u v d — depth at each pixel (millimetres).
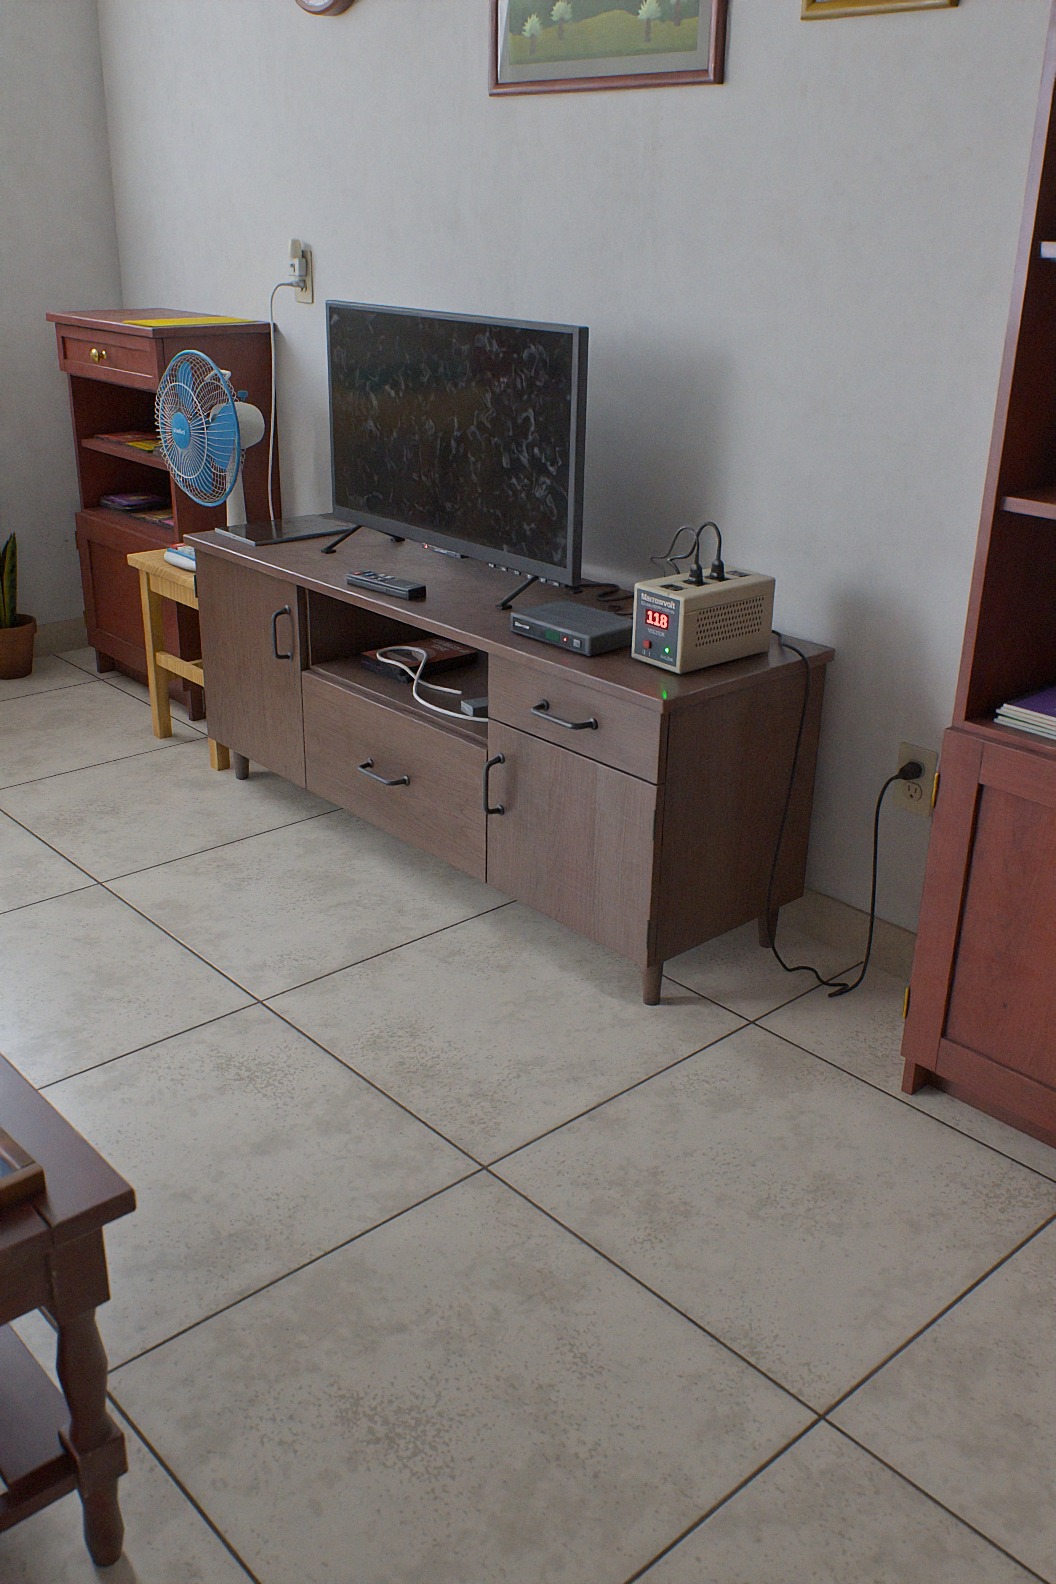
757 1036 2254
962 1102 2098
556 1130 2016
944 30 1981
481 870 2513
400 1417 1536
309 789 2891
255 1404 1548
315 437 3365
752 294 2331
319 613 2784
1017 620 1905
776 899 2439
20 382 3773
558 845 2335
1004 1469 1487
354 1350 1624
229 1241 1789
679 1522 1420
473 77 2687
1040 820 1825
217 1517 1415
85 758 3309
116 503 3673
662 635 2162
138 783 3174
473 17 2650
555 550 2477
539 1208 1859
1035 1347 1648
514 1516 1423
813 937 2559
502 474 2533
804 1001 2356
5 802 3061
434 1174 1920
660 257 2456
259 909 2624
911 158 2064
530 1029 2261
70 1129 1281
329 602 2793
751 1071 2163
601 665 2202
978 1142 2008
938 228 2059
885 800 2378
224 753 3248
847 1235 1821
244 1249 1776
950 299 2072
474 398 2540
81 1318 1244
